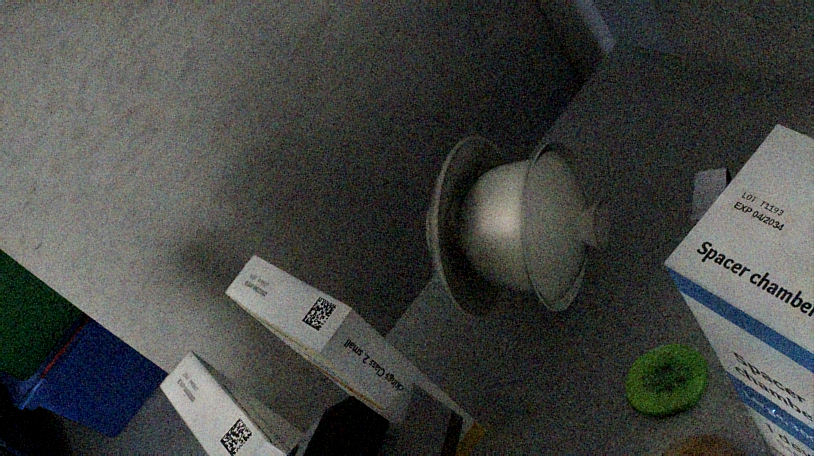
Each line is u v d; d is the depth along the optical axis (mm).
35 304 2037
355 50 669
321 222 699
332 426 92
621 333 528
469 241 529
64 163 567
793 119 545
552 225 506
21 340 2043
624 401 500
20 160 548
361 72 678
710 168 561
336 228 709
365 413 97
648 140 605
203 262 650
